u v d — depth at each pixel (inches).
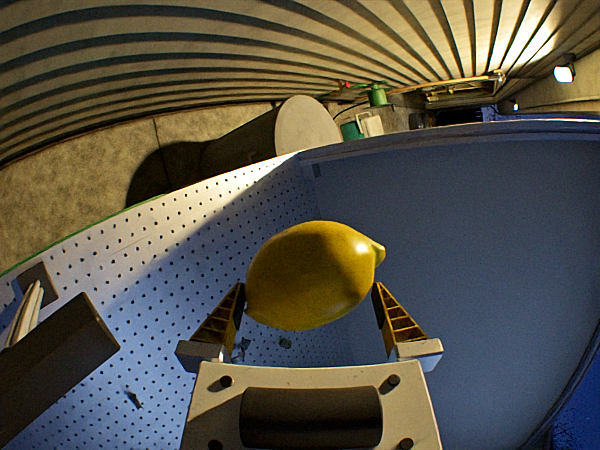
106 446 9.92
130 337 14.03
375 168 25.40
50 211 30.64
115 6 10.97
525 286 19.68
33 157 26.73
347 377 4.25
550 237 16.84
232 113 64.14
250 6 19.51
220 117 61.24
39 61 10.14
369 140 23.02
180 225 17.79
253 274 6.45
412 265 26.88
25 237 26.10
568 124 11.75
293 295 5.90
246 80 46.38
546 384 19.42
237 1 17.90
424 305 27.66
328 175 28.80
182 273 17.78
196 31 21.03
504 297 21.47
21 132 18.18
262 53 33.89
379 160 24.83
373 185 26.22
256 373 4.31
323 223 6.91
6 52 5.28
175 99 42.96
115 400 11.98
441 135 19.41
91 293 12.23
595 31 11.38
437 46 39.94
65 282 10.82
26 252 26.15
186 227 18.18
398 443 3.01
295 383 4.16
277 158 25.79
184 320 17.60
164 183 50.38
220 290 20.71
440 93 287.96
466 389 27.69
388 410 3.59
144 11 13.76
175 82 34.36
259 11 20.99
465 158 19.91
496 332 23.00
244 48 30.29
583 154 12.39
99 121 33.75
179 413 15.99
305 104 44.90
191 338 5.35
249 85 49.87
